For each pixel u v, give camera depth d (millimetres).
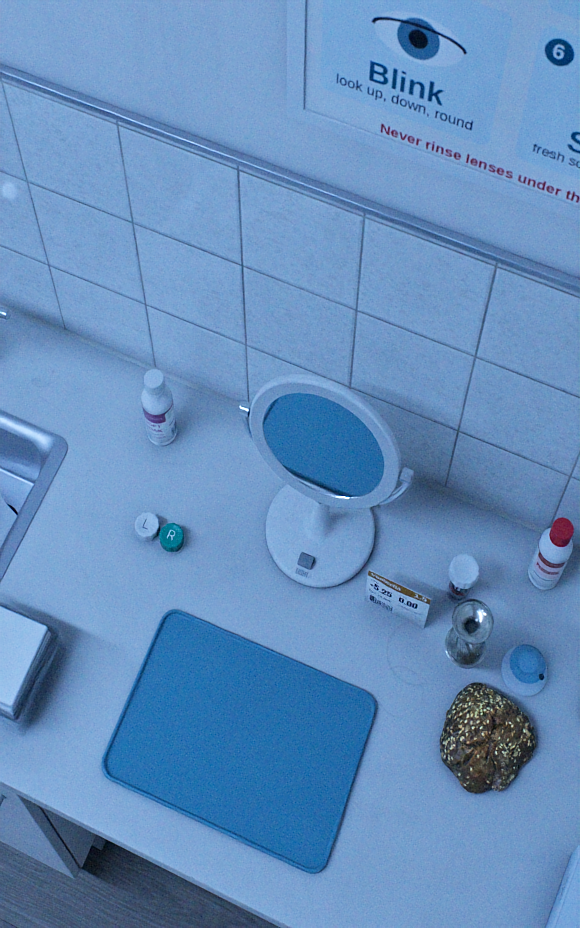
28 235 1520
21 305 1673
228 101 1181
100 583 1501
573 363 1253
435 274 1237
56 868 1966
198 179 1282
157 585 1500
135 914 2041
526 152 1048
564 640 1472
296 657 1458
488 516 1550
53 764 1394
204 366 1587
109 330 1621
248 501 1557
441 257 1212
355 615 1484
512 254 1173
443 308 1275
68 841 1853
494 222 1153
